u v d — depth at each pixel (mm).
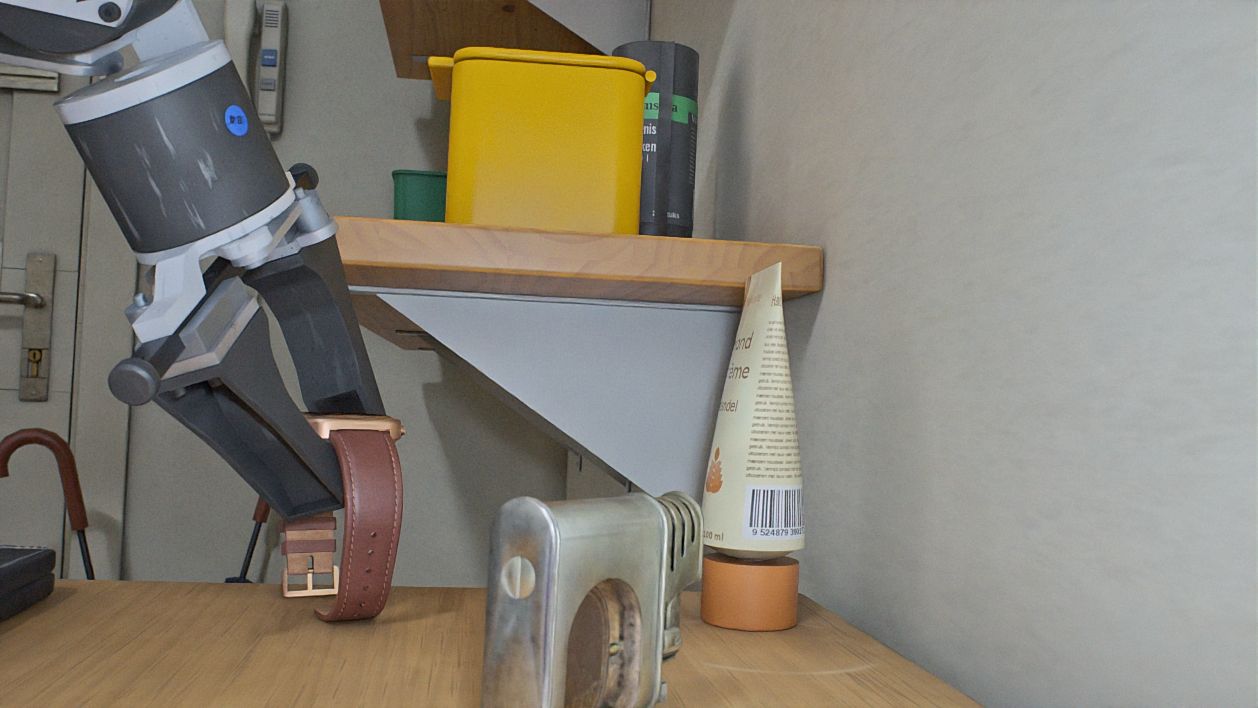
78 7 316
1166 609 261
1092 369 297
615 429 631
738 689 323
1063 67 319
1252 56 240
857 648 384
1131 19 286
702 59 853
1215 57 252
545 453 1832
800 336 564
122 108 328
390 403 1798
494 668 241
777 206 619
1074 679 298
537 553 236
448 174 560
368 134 1805
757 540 404
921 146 420
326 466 379
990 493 352
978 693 353
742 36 723
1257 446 233
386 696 300
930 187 410
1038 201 330
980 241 367
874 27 477
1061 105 319
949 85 397
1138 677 270
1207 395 250
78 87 1741
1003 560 341
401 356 1803
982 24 373
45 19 322
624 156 560
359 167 1801
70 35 324
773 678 338
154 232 347
